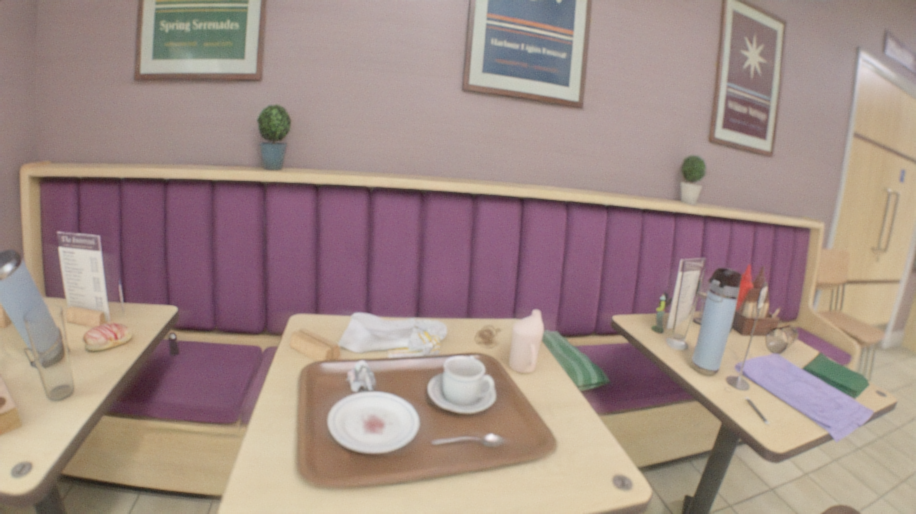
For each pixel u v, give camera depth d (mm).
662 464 1682
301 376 811
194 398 1144
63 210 1292
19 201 1241
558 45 1658
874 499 1320
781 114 1990
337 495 567
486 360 968
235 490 537
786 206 2150
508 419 782
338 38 1506
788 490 1466
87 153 1390
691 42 1782
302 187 1503
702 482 1180
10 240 1197
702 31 1779
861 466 1537
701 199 1996
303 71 1510
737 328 1249
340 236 1539
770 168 2056
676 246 1867
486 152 1724
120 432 1108
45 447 498
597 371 1408
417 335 1031
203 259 1452
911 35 2120
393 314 1619
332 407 761
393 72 1578
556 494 606
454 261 1652
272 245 1486
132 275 1393
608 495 603
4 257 578
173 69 1388
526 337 931
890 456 1569
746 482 1546
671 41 1761
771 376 952
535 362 961
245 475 569
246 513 504
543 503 588
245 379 1308
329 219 1522
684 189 1836
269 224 1482
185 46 1378
